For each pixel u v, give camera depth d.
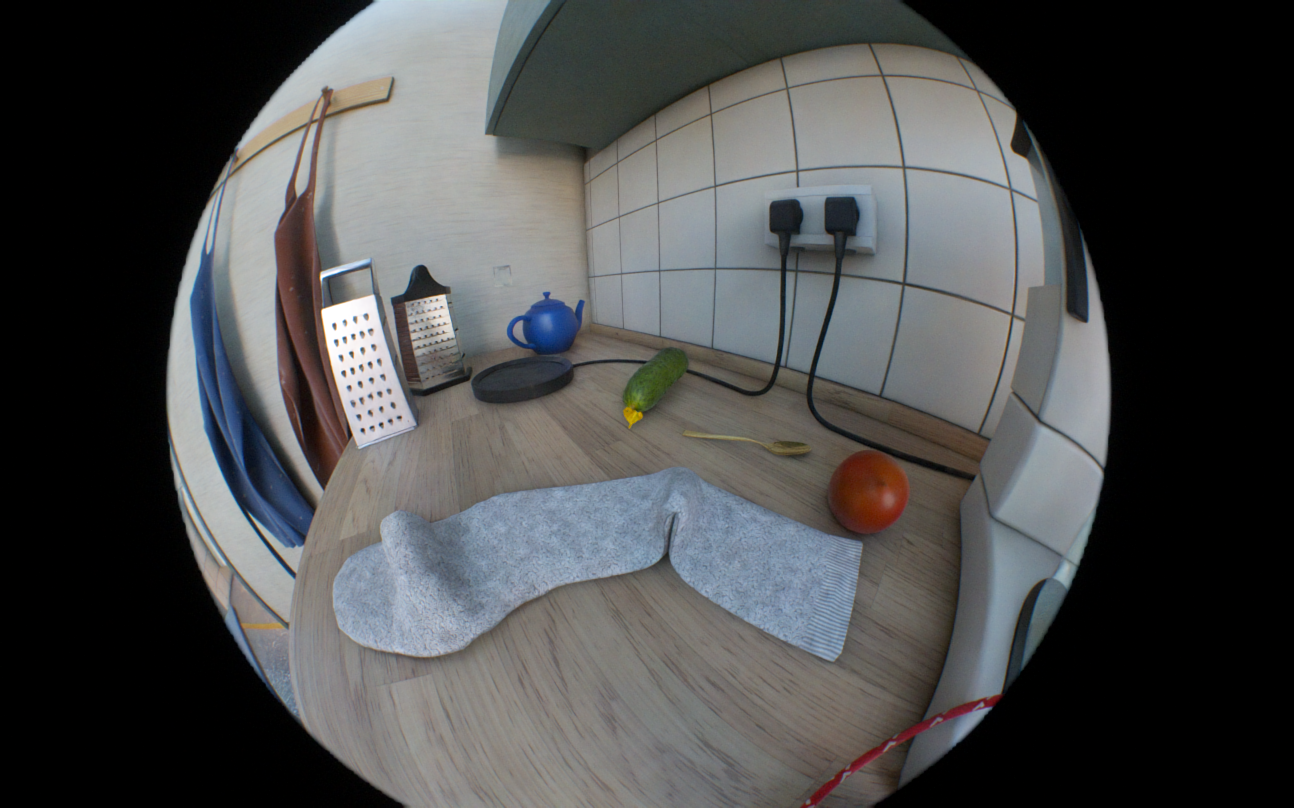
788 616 0.097
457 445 0.263
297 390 0.292
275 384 0.292
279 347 0.243
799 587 0.111
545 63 0.212
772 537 0.145
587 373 0.475
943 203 0.133
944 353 0.192
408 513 0.117
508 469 0.229
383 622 0.076
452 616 0.089
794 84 0.190
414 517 0.119
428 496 0.186
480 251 0.580
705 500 0.180
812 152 0.233
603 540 0.153
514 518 0.166
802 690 0.064
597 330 0.822
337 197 0.281
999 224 0.080
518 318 0.537
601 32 0.160
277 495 0.271
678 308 0.536
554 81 0.263
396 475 0.206
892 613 0.081
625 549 0.146
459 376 0.453
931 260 0.175
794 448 0.238
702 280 0.466
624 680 0.082
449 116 0.366
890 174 0.170
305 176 0.181
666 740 0.054
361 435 0.241
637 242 0.573
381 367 0.248
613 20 0.136
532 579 0.124
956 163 0.092
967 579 0.061
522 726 0.055
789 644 0.088
